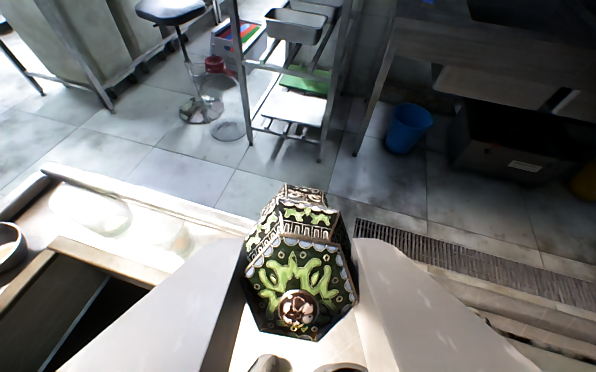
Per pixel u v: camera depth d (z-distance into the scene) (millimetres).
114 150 1645
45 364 492
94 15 1591
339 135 1832
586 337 341
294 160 1668
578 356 335
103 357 57
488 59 1057
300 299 74
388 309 69
